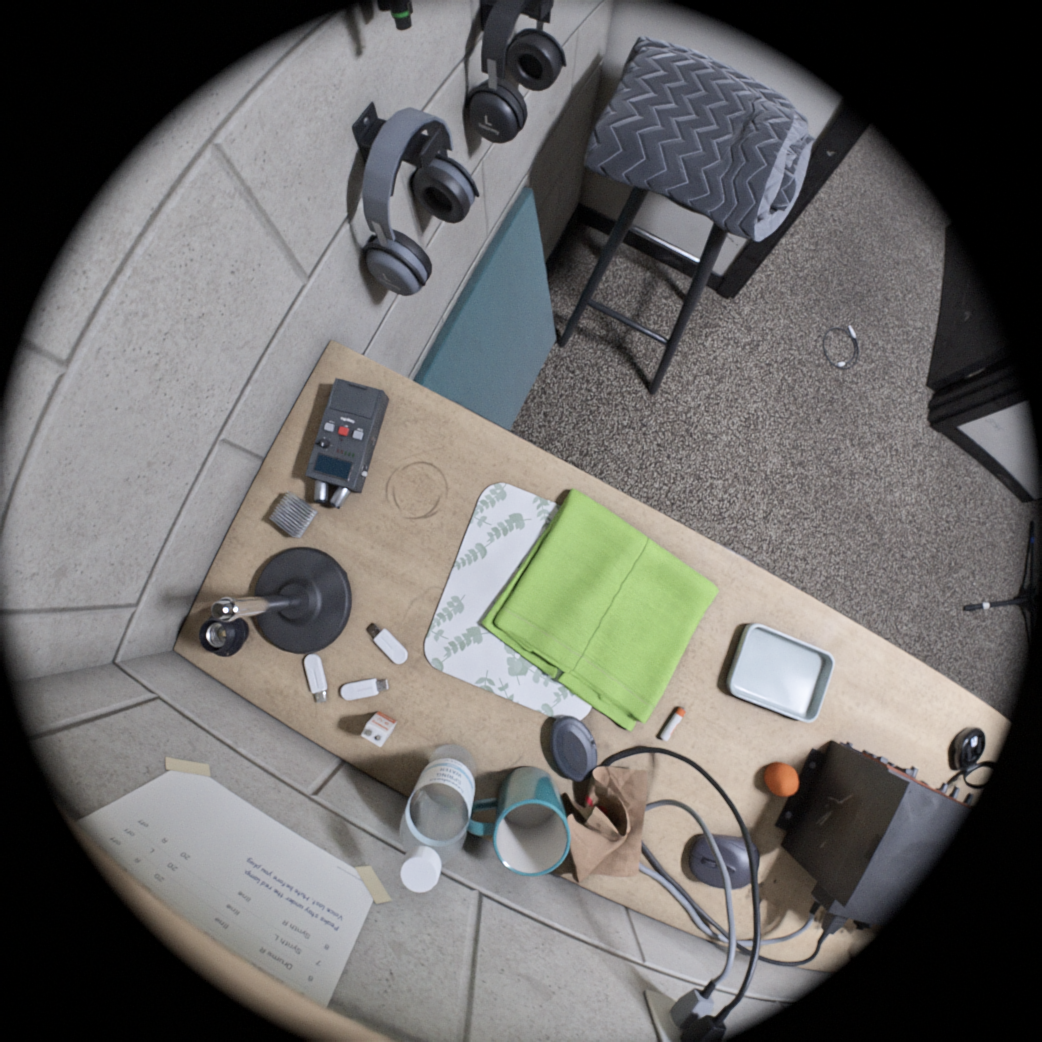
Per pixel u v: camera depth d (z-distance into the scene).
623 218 0.995
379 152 0.443
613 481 1.519
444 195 0.597
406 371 0.890
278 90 0.329
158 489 0.436
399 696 0.563
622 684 0.556
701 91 0.761
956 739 0.552
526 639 0.556
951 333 1.470
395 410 0.593
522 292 1.164
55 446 0.305
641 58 0.779
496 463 0.588
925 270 1.601
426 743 0.558
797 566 1.498
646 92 0.763
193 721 0.463
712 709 0.563
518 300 1.163
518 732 0.560
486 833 0.470
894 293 1.588
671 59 0.768
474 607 0.569
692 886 0.543
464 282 0.946
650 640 0.561
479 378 1.158
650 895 0.543
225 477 0.532
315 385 0.595
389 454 0.588
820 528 1.509
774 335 1.566
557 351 1.556
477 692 0.564
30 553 0.315
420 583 0.574
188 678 0.533
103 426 0.343
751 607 0.574
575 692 0.556
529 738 0.559
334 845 0.410
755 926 0.360
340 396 0.563
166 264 0.329
